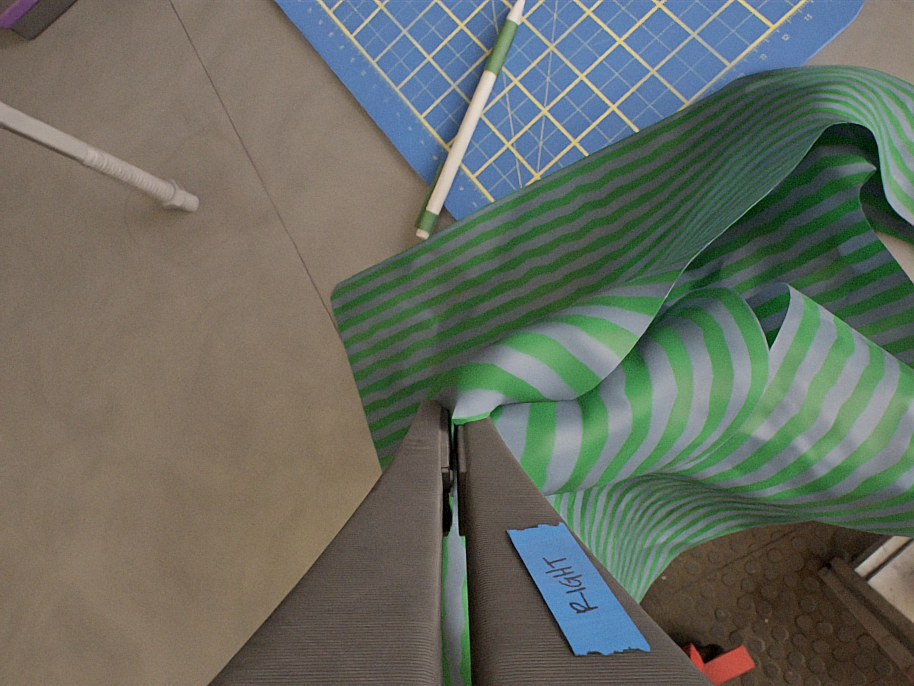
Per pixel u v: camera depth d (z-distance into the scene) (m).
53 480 0.432
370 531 0.083
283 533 0.367
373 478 0.353
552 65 0.347
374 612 0.071
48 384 0.446
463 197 0.354
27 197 0.480
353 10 0.398
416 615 0.070
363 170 0.383
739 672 0.972
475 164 0.355
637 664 0.065
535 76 0.350
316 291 0.383
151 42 0.459
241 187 0.413
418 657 0.065
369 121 0.387
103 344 0.434
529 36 0.354
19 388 0.455
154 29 0.459
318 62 0.406
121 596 0.400
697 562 1.114
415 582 0.075
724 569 1.099
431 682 0.063
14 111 0.310
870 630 0.706
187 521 0.391
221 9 0.440
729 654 0.980
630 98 0.330
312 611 0.071
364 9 0.395
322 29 0.404
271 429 0.380
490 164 0.352
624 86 0.332
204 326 0.407
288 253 0.393
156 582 0.392
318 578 0.075
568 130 0.339
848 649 1.024
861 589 0.826
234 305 0.402
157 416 0.410
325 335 0.376
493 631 0.069
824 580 0.978
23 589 0.428
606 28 0.340
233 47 0.432
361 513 0.087
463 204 0.354
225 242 0.411
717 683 0.979
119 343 0.429
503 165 0.349
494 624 0.069
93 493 0.419
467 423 0.111
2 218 0.486
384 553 0.079
